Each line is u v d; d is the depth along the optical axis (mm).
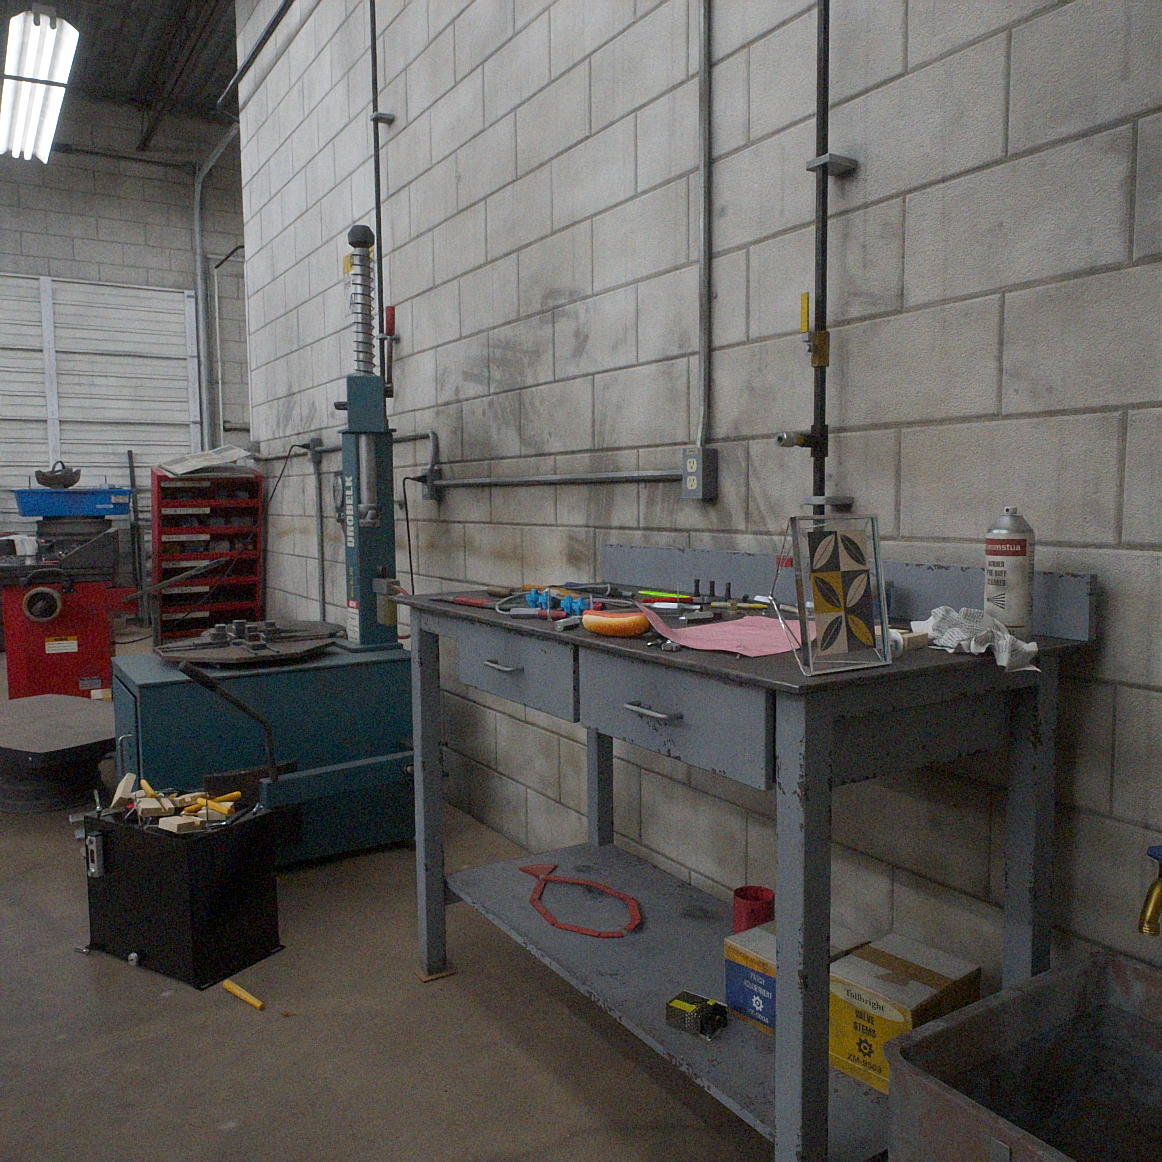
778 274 2017
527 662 1758
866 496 1853
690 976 1819
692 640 1495
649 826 2513
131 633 8260
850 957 1567
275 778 2689
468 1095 1826
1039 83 1519
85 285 8888
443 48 3279
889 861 1854
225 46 7898
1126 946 1475
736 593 2103
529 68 2814
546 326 2811
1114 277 1437
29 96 6298
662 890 2217
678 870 2416
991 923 1673
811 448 1864
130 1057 1964
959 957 1732
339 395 4353
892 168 1761
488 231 3079
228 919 2315
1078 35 1463
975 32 1608
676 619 1766
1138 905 1456
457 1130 1726
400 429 3776
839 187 1867
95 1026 2081
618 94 2455
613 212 2502
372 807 3042
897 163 1751
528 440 2934
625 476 2475
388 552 3231
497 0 2951
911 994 1451
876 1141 1351
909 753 1366
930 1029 1258
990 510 1631
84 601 4623
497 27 2959
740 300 2117
